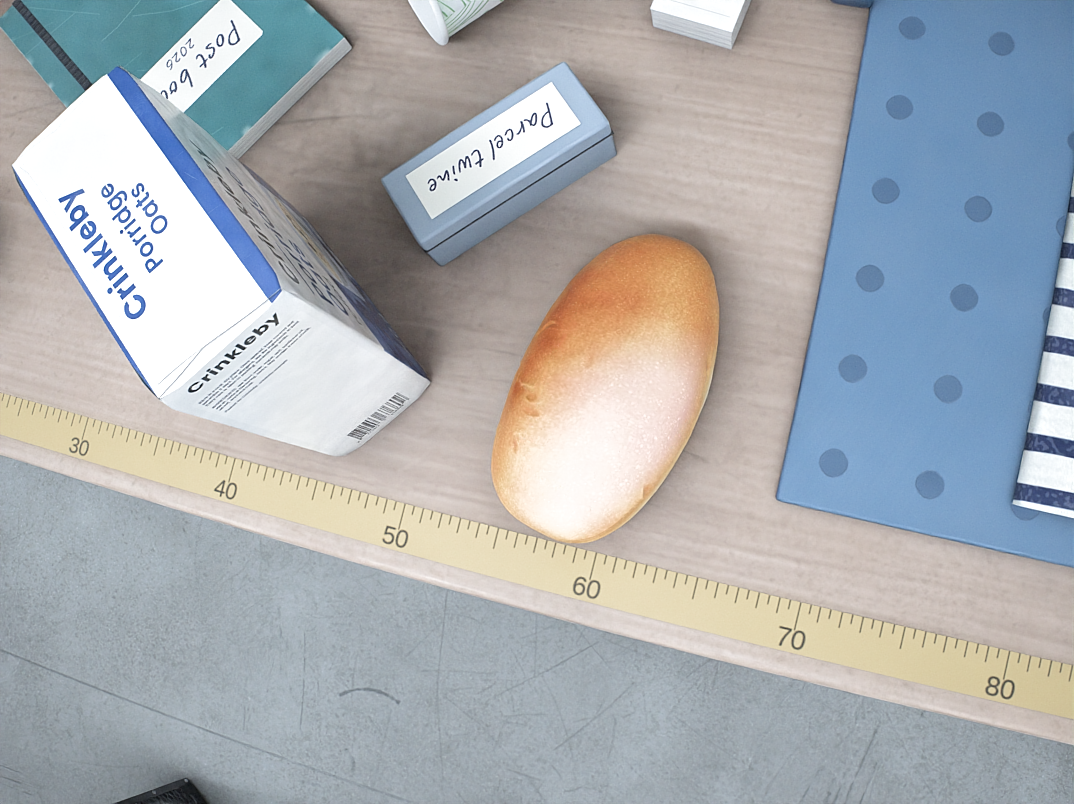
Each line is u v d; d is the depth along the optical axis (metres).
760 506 0.458
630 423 0.423
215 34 0.550
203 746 1.433
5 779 1.493
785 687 1.280
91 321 0.550
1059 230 0.444
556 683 1.344
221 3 0.553
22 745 1.496
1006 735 1.210
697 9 0.486
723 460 0.465
